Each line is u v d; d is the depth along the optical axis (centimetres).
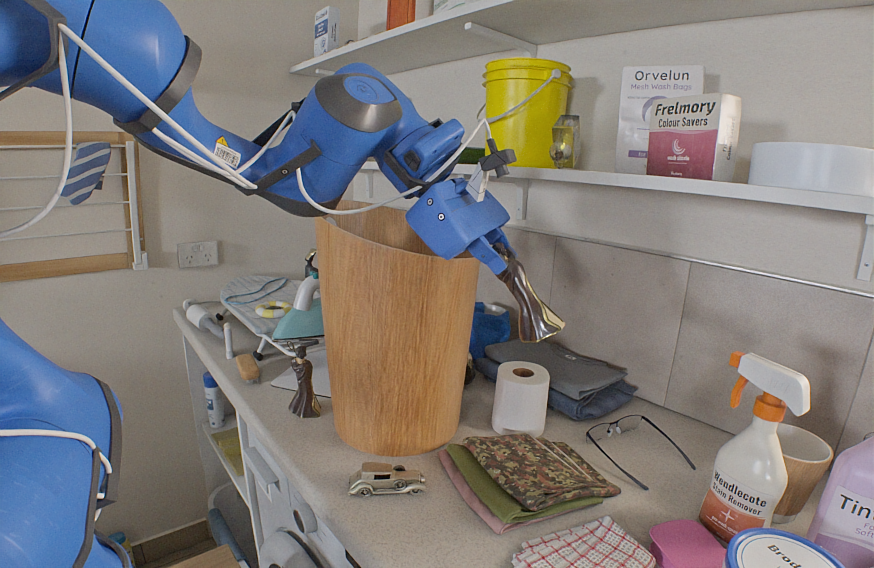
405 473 61.2
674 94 70.4
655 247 84.4
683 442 73.8
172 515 141.2
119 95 34.1
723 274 74.5
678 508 57.7
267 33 130.9
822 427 64.2
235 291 122.0
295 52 138.3
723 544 50.0
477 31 86.3
